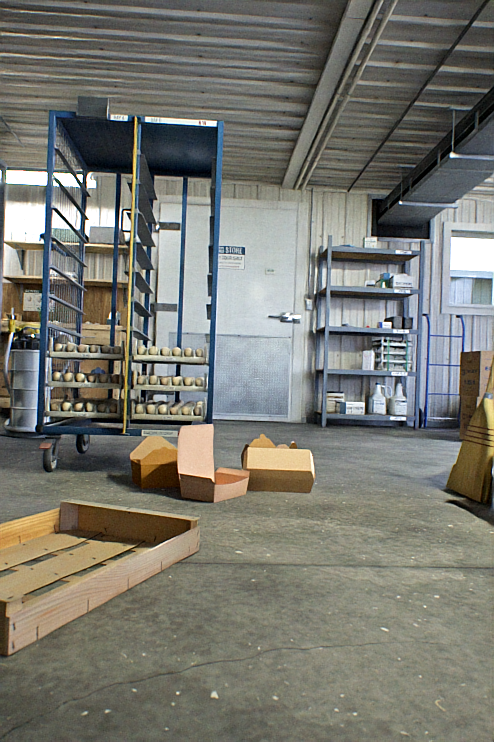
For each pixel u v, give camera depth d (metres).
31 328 3.758
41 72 3.888
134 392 5.772
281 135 4.748
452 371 5.962
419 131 4.518
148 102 4.256
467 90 3.845
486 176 4.495
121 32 3.388
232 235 5.714
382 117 4.276
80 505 1.527
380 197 5.911
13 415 3.699
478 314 5.970
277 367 5.727
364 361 5.493
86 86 4.049
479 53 3.439
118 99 4.226
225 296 5.704
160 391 5.647
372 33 3.278
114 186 5.775
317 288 5.894
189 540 1.345
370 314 5.925
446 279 5.953
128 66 3.773
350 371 5.404
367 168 5.339
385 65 3.579
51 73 3.895
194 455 2.104
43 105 4.368
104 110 2.422
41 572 1.188
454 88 3.836
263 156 5.205
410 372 5.439
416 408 5.437
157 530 1.433
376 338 5.927
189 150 2.784
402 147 4.835
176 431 2.431
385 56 3.505
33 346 3.690
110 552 1.338
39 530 1.444
